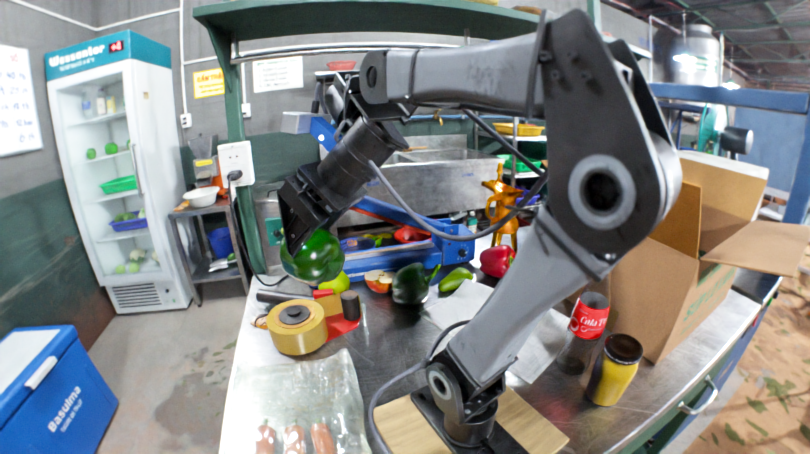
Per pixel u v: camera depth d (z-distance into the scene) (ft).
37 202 3.431
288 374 1.520
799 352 3.249
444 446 1.101
